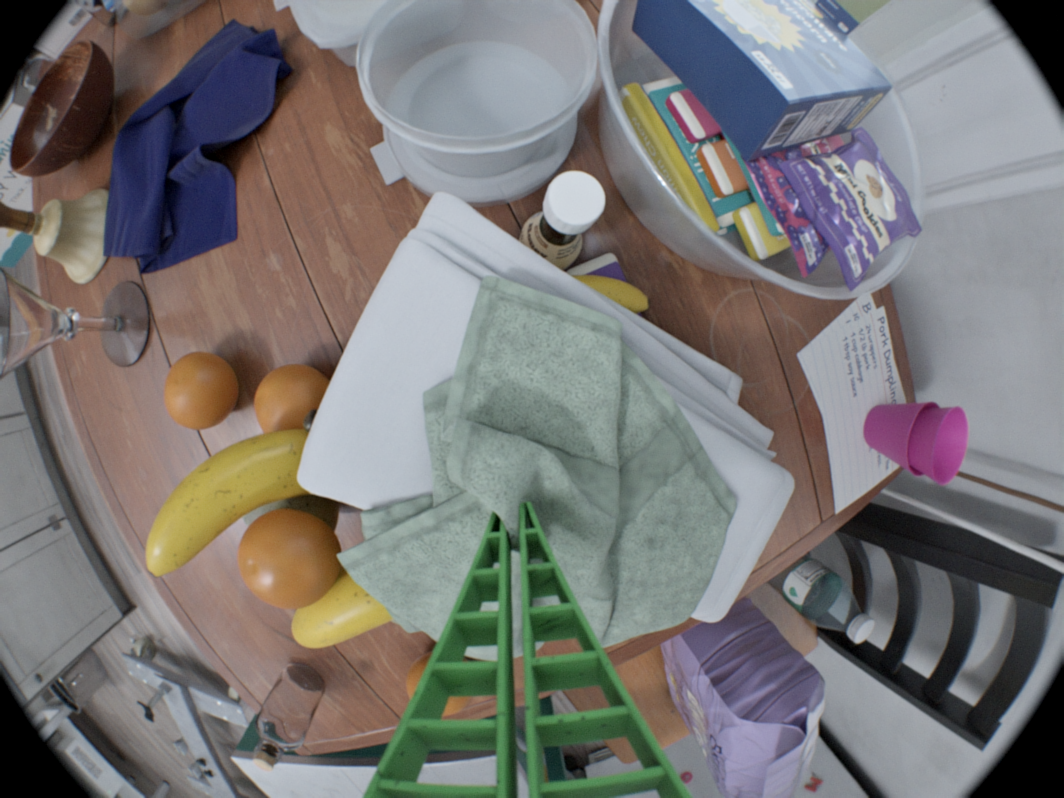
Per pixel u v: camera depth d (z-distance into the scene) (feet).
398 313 0.507
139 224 0.668
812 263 0.639
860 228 0.547
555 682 0.288
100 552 3.274
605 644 0.638
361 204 0.777
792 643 1.752
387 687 0.905
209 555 0.827
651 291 0.847
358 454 0.501
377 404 0.508
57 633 1.989
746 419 0.734
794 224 0.627
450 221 0.524
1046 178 0.339
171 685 2.866
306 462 0.497
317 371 0.734
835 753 2.635
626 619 0.610
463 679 0.282
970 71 0.392
